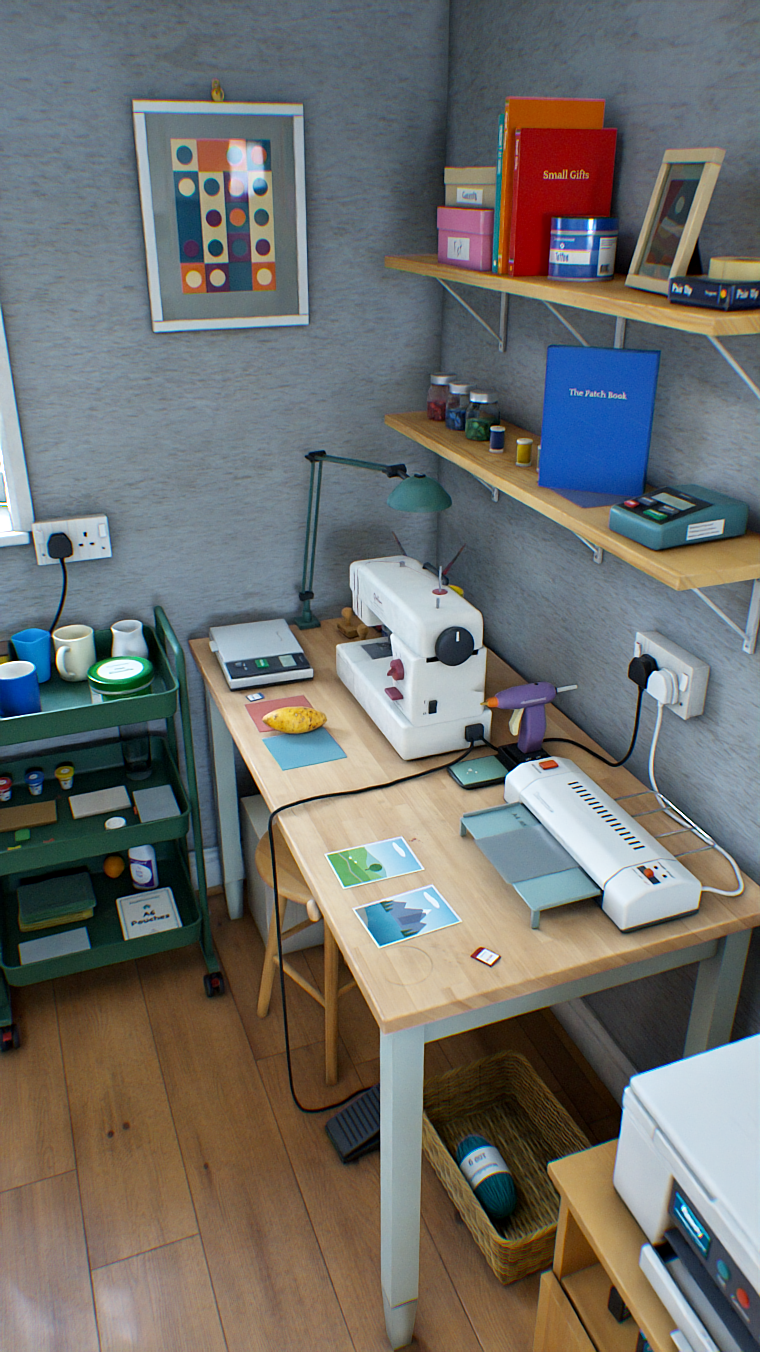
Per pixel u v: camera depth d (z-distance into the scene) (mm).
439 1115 1946
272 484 2236
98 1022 2210
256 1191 1843
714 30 1315
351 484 2304
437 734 1756
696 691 1546
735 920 1396
